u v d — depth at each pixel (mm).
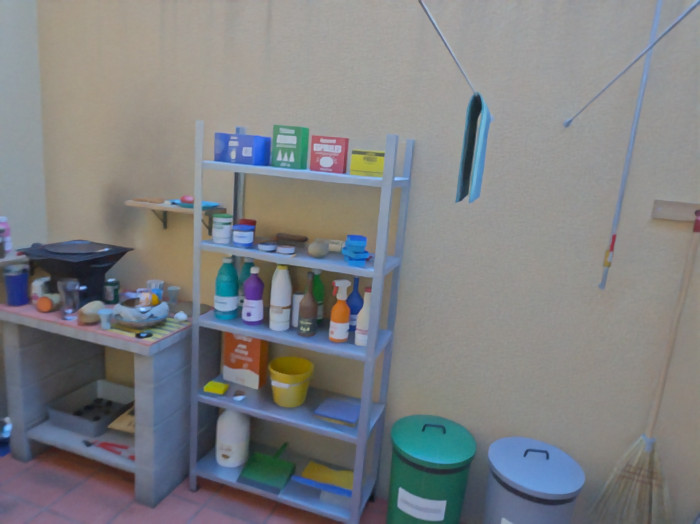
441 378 2192
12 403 2375
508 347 2073
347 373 2338
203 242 2093
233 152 2015
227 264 2145
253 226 2091
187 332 2225
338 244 2107
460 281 2089
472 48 1916
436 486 1903
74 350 2599
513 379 2089
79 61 2520
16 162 2569
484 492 2221
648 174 1800
